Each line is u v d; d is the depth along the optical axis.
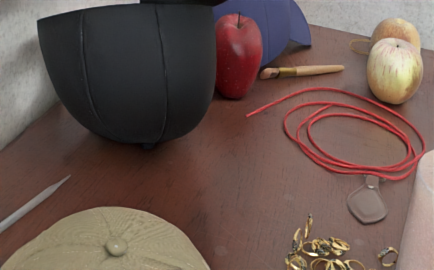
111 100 0.616
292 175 0.688
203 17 0.642
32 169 0.637
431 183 0.319
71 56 0.612
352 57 1.023
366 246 0.596
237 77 0.808
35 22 0.709
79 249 0.366
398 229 0.626
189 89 0.634
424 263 0.322
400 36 0.934
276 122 0.792
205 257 0.553
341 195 0.666
